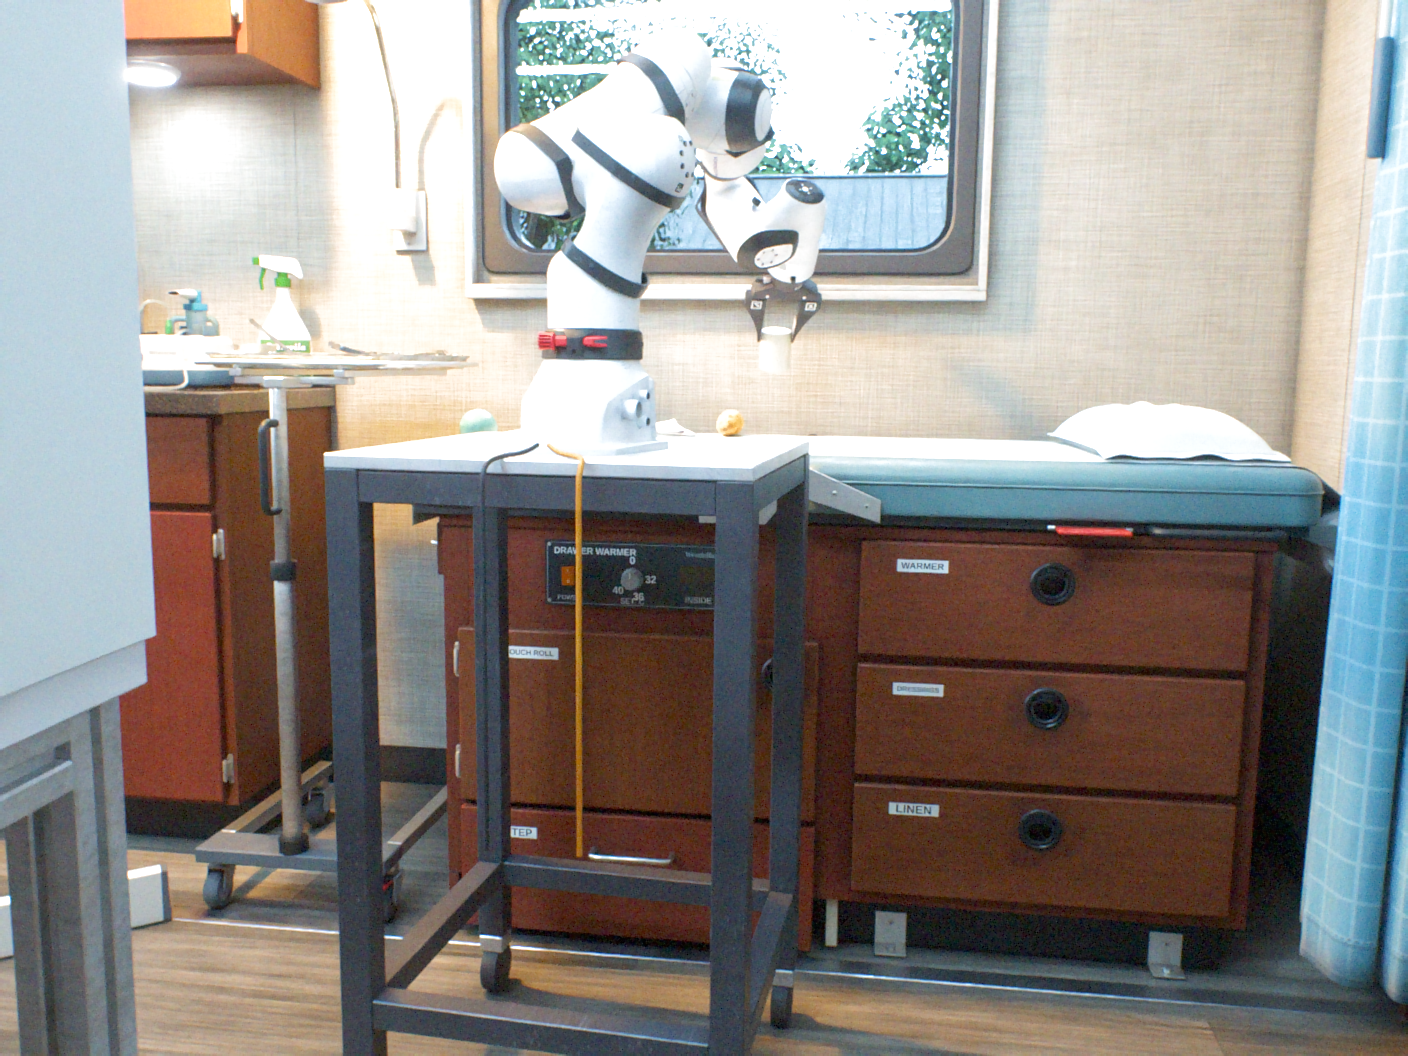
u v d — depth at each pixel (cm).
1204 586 176.4
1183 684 178.7
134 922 201.2
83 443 57.2
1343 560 154.1
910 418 246.1
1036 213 237.4
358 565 133.1
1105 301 237.7
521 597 193.7
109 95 58.5
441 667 267.8
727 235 205.1
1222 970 192.1
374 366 194.7
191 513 221.6
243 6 223.9
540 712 193.6
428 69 250.6
